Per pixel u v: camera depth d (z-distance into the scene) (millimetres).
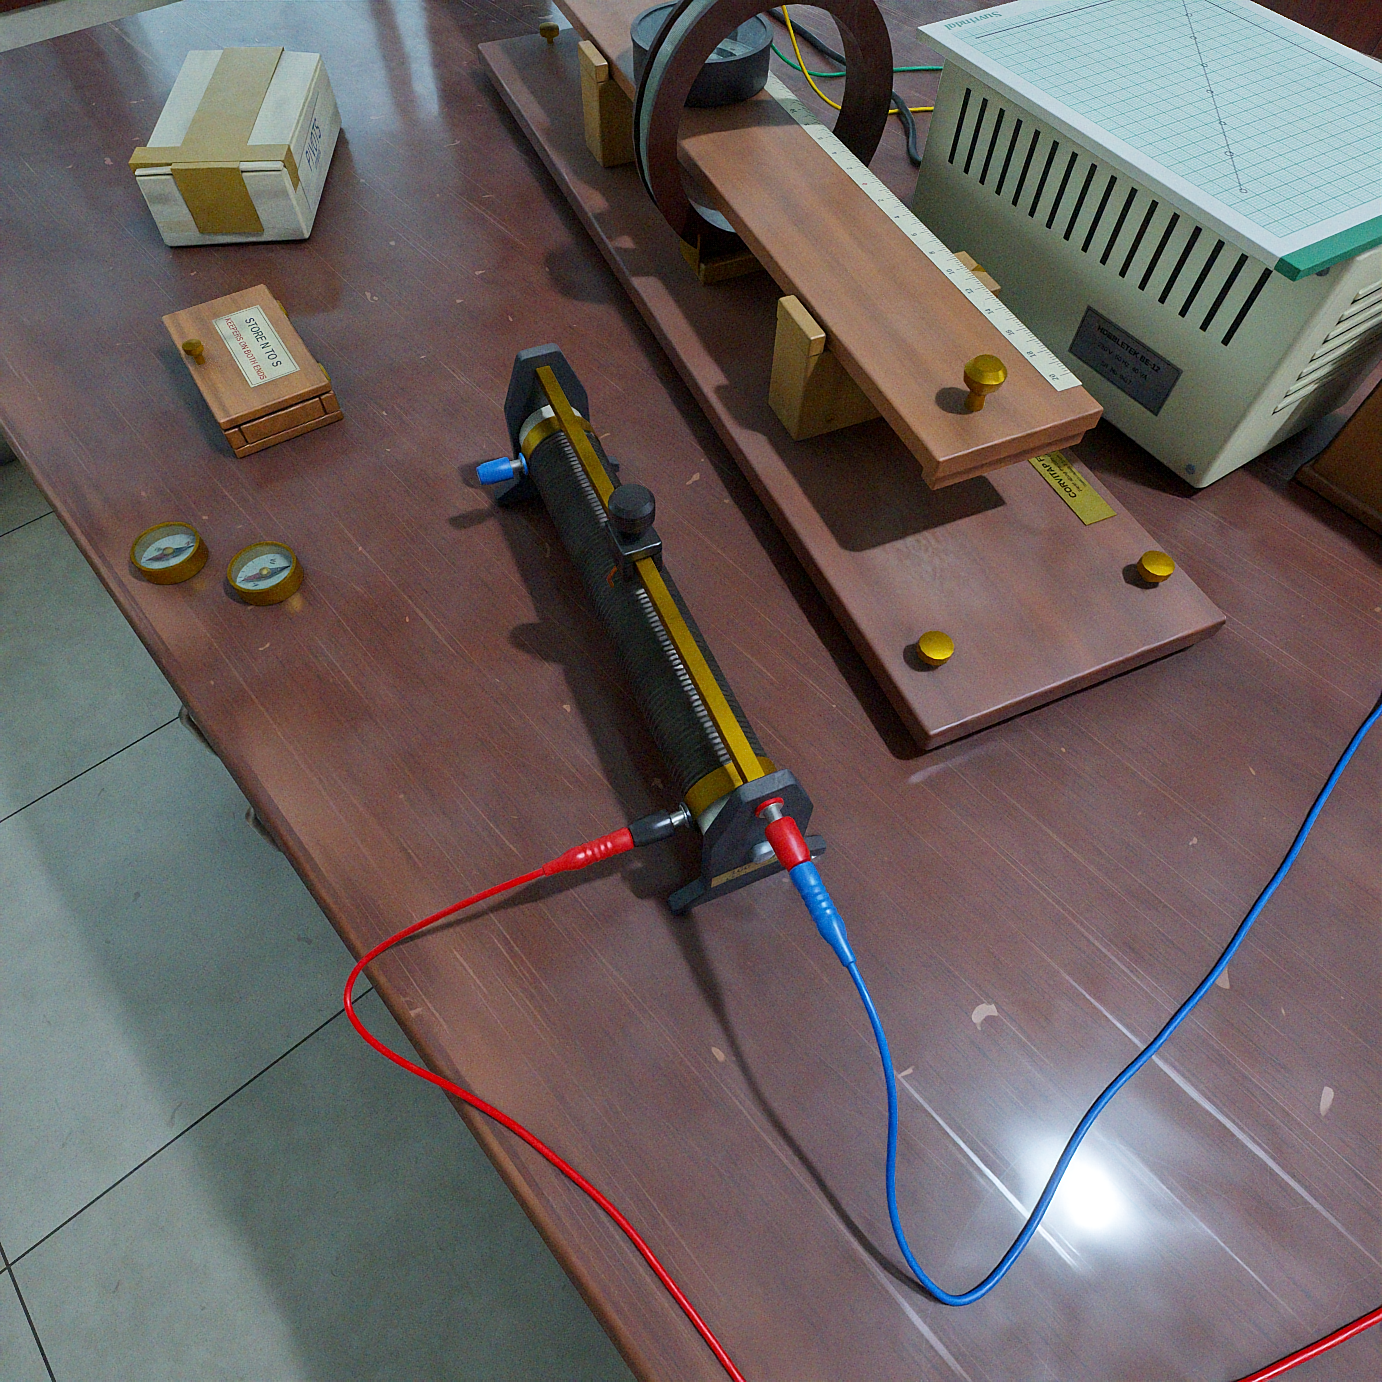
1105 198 514
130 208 720
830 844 434
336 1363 1031
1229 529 549
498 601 511
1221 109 482
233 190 655
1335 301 445
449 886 420
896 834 437
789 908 417
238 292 612
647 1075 377
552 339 639
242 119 678
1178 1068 382
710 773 380
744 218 539
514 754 458
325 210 723
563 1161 357
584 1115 368
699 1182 356
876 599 480
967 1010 393
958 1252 344
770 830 339
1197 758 463
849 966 315
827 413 535
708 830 361
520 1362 1034
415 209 725
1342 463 546
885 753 462
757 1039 385
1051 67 505
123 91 823
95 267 677
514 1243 1096
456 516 546
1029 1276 341
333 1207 1114
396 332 640
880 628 470
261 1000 1246
